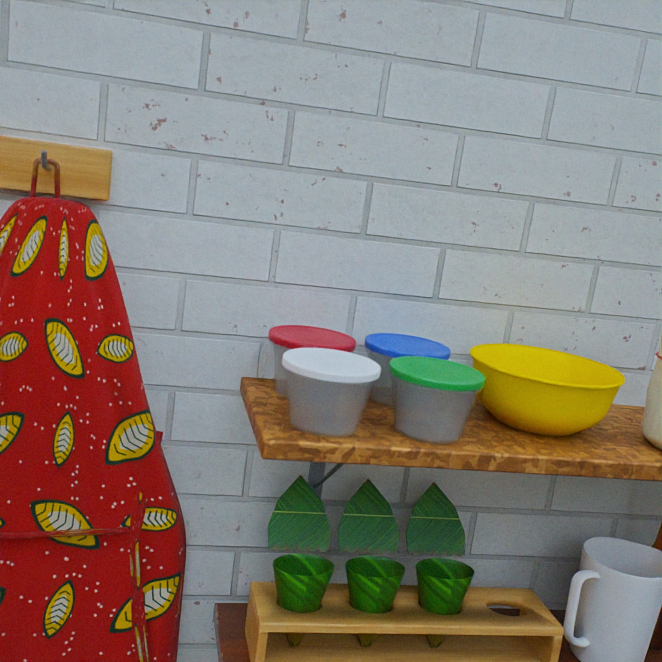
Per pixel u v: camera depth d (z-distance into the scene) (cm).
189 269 108.7
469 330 117.9
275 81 105.3
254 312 111.6
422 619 109.1
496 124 111.8
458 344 118.1
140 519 108.8
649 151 116.7
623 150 116.0
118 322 100.7
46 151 94.9
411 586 117.0
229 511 117.5
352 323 114.5
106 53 101.0
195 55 102.9
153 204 106.0
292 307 112.4
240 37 103.4
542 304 119.0
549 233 116.8
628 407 123.7
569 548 129.2
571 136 114.1
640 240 119.5
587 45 111.7
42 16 98.9
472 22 108.2
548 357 116.4
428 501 118.4
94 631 110.6
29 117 101.1
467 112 110.7
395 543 115.4
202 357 111.7
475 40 108.8
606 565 122.9
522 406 101.4
